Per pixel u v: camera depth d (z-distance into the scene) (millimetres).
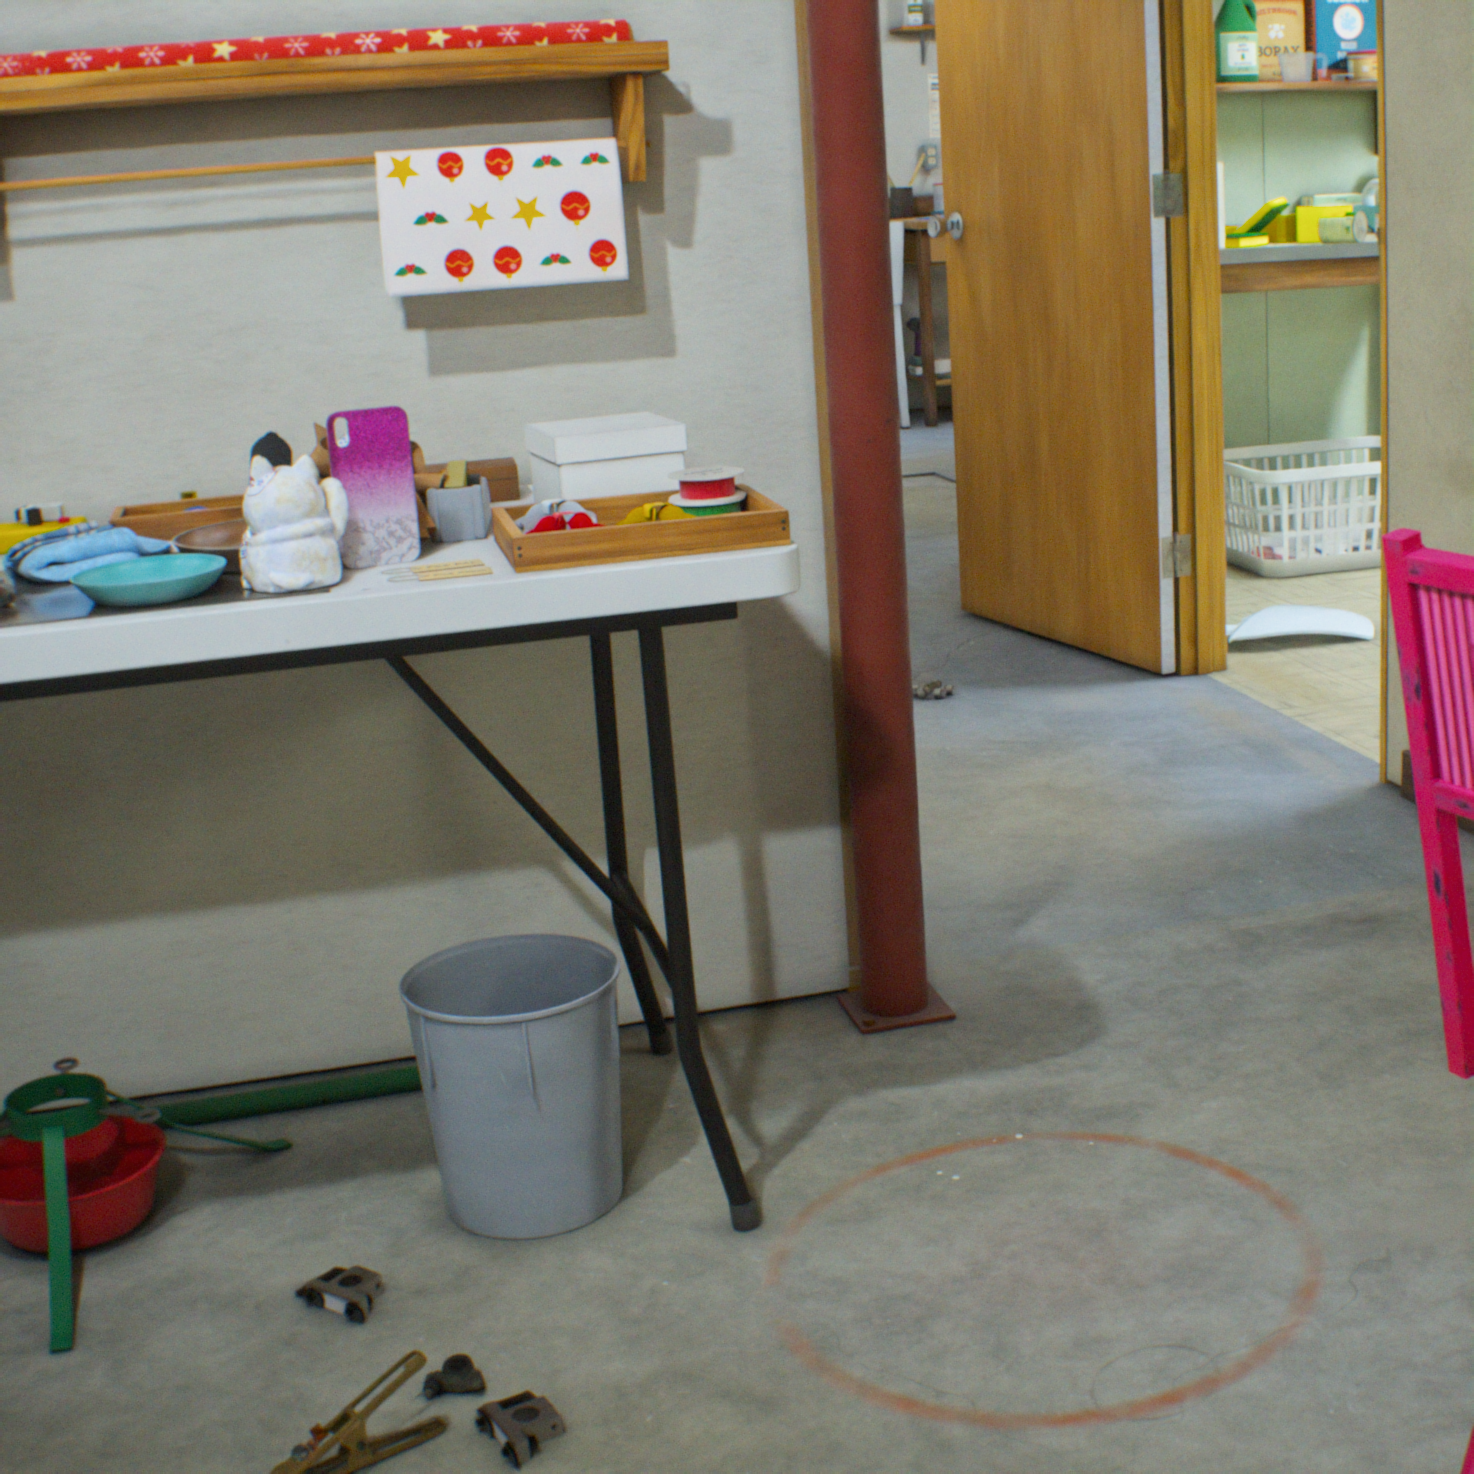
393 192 2311
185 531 2085
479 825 2599
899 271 8498
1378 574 5348
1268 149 5645
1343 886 3121
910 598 5325
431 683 2544
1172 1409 1825
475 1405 1873
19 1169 2253
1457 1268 2030
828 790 2734
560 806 2627
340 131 2377
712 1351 1954
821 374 2616
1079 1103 2449
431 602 1899
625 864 2540
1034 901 3127
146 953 2501
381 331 2440
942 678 4494
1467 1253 2057
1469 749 1380
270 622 1858
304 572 1891
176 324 2365
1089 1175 2271
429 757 2562
